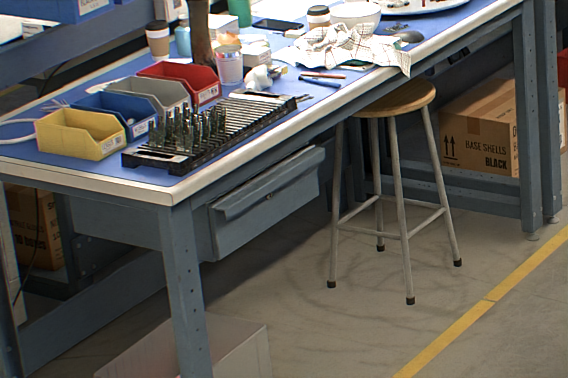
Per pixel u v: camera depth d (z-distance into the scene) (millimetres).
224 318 4412
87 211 3866
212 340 4466
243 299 4943
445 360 4522
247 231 3784
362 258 5177
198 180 3557
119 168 3630
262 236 5377
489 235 5292
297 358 4575
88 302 4376
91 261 4760
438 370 4471
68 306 4304
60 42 4126
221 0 5176
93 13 3800
